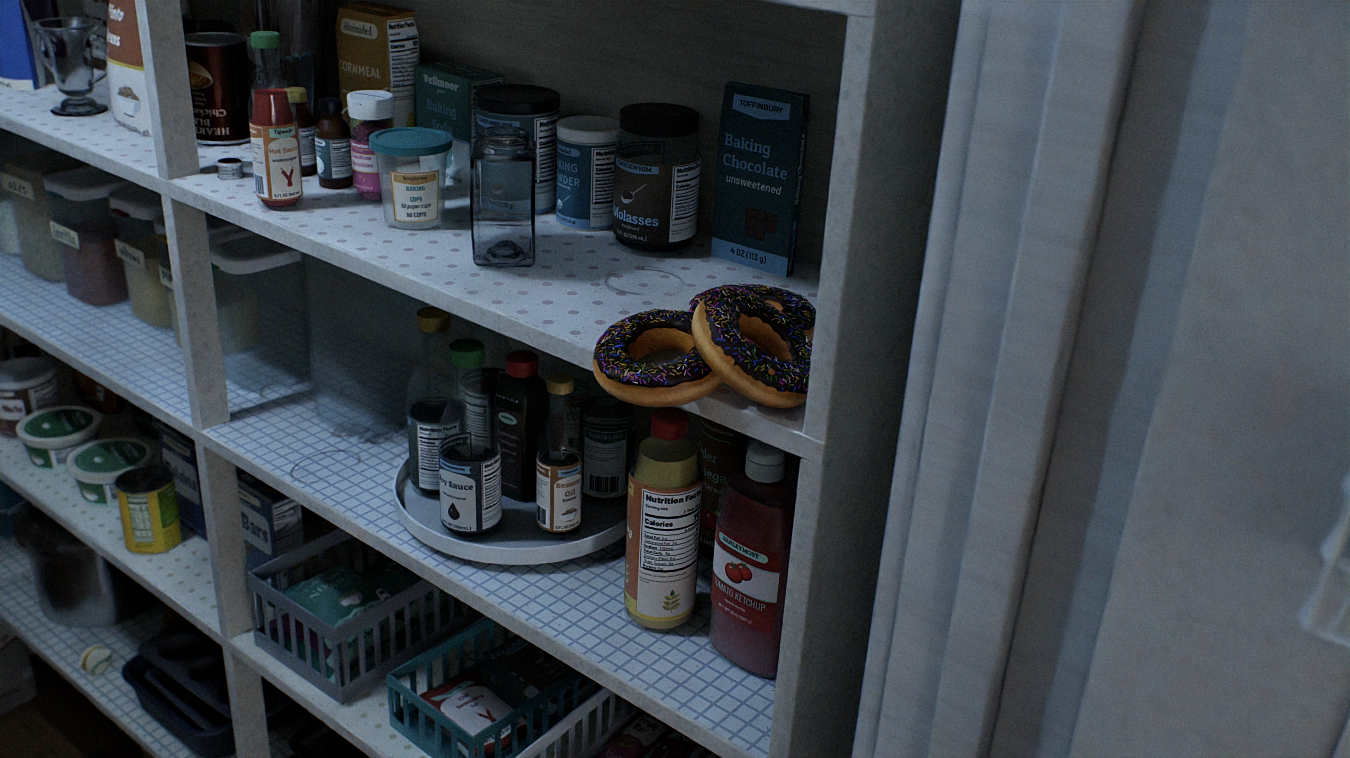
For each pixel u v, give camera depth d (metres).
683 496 1.062
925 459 0.704
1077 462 0.643
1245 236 0.507
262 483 1.632
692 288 1.086
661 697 1.046
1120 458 0.627
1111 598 0.599
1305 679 0.546
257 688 1.620
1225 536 0.551
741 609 1.053
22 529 2.044
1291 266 0.498
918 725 0.770
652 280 1.099
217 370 1.418
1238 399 0.529
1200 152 0.556
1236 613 0.558
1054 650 0.688
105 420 2.058
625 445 1.263
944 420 0.688
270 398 1.508
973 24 0.612
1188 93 0.552
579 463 1.200
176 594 1.636
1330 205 0.482
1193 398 0.542
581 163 1.180
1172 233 0.575
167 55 1.253
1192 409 0.544
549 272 1.105
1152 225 0.580
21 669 2.500
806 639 0.915
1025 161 0.610
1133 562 0.585
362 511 1.287
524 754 1.275
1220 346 0.527
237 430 1.431
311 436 1.427
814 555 0.880
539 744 1.294
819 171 1.130
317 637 1.486
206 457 1.443
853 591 0.956
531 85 1.265
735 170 1.115
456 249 1.147
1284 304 0.505
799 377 0.862
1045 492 0.661
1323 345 0.499
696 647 1.109
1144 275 0.590
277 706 1.869
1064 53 0.569
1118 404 0.619
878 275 0.821
